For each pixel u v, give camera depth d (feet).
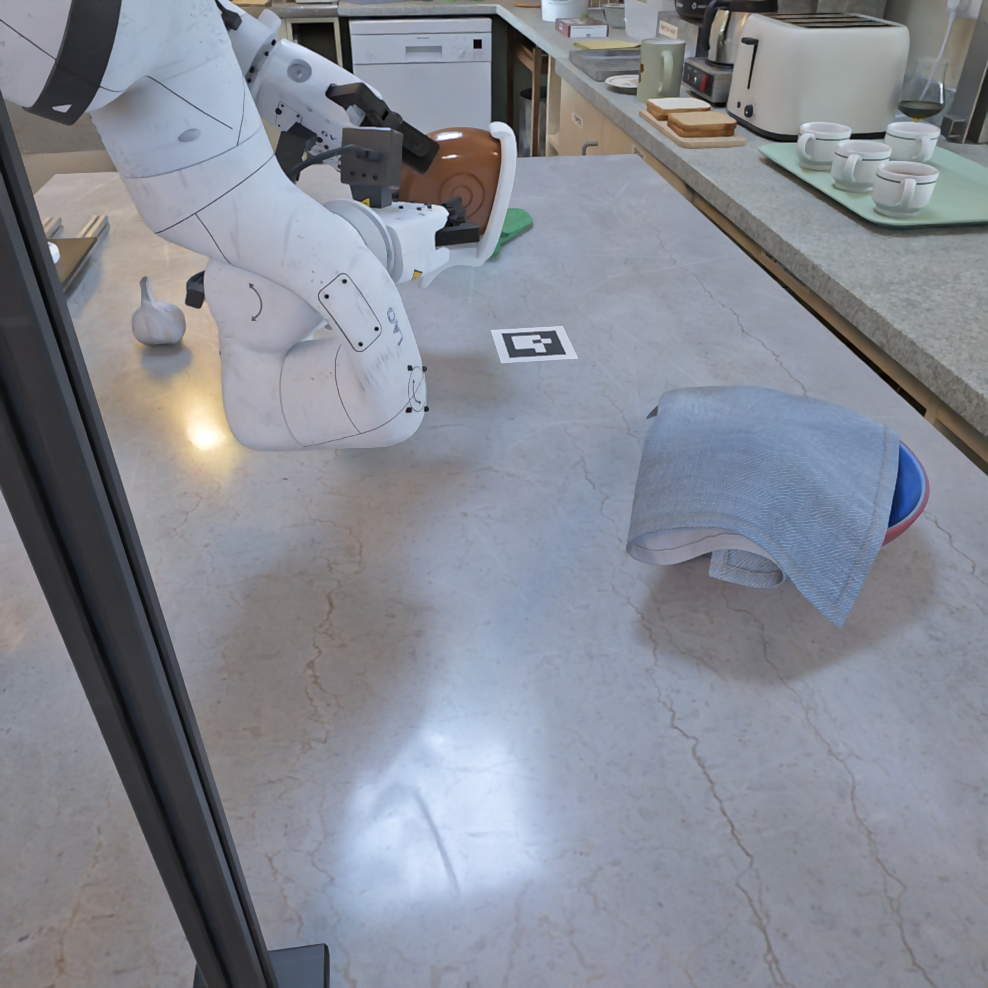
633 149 6.118
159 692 0.769
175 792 0.850
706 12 5.967
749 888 1.411
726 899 1.396
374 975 1.297
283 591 2.005
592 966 1.309
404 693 1.752
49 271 0.587
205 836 0.898
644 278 3.619
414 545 2.146
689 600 1.982
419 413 1.849
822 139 4.637
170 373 2.904
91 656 0.731
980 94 5.255
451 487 2.354
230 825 1.505
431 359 2.994
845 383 2.853
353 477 2.394
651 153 5.562
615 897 1.398
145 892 1.404
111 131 1.438
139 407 2.714
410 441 2.550
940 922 1.365
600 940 1.341
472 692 1.754
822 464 1.936
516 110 14.386
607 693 1.753
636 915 1.374
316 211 1.635
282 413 1.815
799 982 1.290
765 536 1.755
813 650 1.853
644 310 3.344
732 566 1.852
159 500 2.302
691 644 1.867
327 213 1.663
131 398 2.762
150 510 2.265
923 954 1.324
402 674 1.794
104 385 2.833
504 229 3.942
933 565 2.086
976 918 1.371
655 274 3.657
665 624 1.917
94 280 3.590
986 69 5.059
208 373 2.905
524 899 1.395
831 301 3.527
